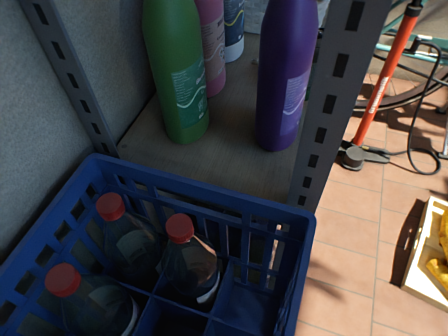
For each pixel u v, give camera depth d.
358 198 1.123
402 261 0.984
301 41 0.355
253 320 0.590
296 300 0.308
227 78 0.610
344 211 1.094
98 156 0.425
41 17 0.313
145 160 0.495
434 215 1.064
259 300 0.611
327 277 0.961
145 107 0.568
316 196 0.383
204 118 0.501
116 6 0.446
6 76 0.319
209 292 0.481
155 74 0.416
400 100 1.231
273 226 0.407
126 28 0.479
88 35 0.410
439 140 1.272
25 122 0.353
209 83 0.550
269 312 0.597
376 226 1.057
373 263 0.983
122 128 0.534
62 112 0.400
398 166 1.201
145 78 0.563
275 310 0.599
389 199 1.117
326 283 0.951
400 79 1.504
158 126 0.538
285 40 0.353
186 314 0.504
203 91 0.466
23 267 0.357
